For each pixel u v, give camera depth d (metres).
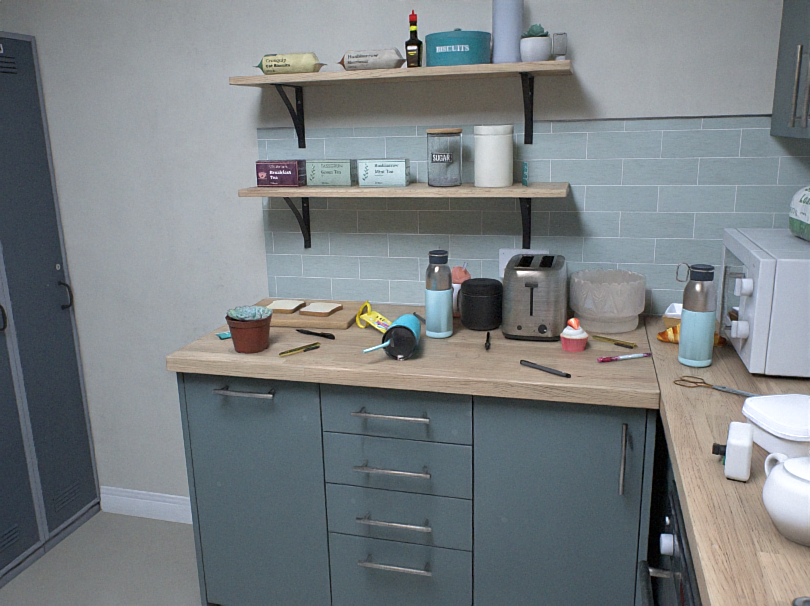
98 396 2.665
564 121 1.972
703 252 1.957
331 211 2.228
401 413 1.684
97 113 2.373
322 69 2.126
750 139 1.858
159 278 2.464
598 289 1.846
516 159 2.035
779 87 1.759
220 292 2.411
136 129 2.347
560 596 1.687
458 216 2.121
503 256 2.082
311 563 1.864
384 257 2.217
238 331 1.765
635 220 1.986
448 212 2.126
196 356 1.776
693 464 1.154
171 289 2.462
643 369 1.600
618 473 1.573
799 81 1.469
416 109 2.078
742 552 0.917
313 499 1.813
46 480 2.483
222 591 1.971
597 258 2.040
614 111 1.933
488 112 2.025
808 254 1.488
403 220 2.171
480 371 1.614
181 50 2.235
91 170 2.433
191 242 2.394
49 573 2.394
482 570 1.728
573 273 1.977
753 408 1.205
